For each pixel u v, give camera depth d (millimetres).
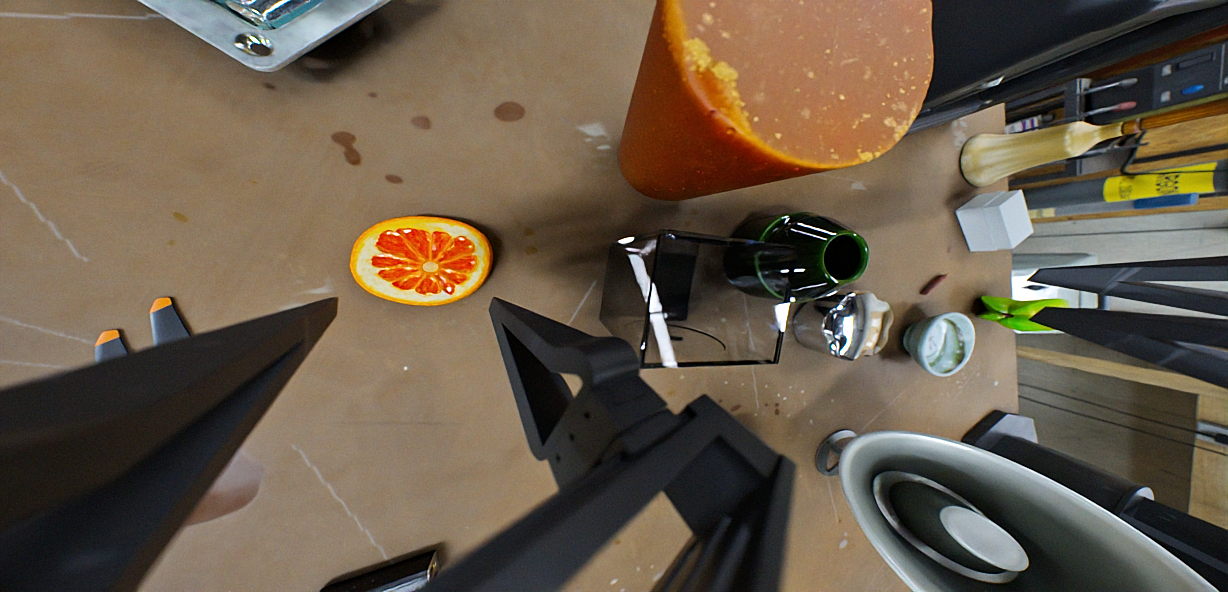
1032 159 234
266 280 119
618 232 165
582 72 151
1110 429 1113
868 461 182
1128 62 813
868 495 173
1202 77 606
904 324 256
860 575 266
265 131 115
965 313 286
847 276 160
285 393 124
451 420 145
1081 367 878
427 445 143
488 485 154
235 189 113
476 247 135
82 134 100
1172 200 687
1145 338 75
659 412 56
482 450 151
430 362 140
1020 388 1311
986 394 312
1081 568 134
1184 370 71
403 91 128
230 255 115
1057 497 137
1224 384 67
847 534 255
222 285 115
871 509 165
